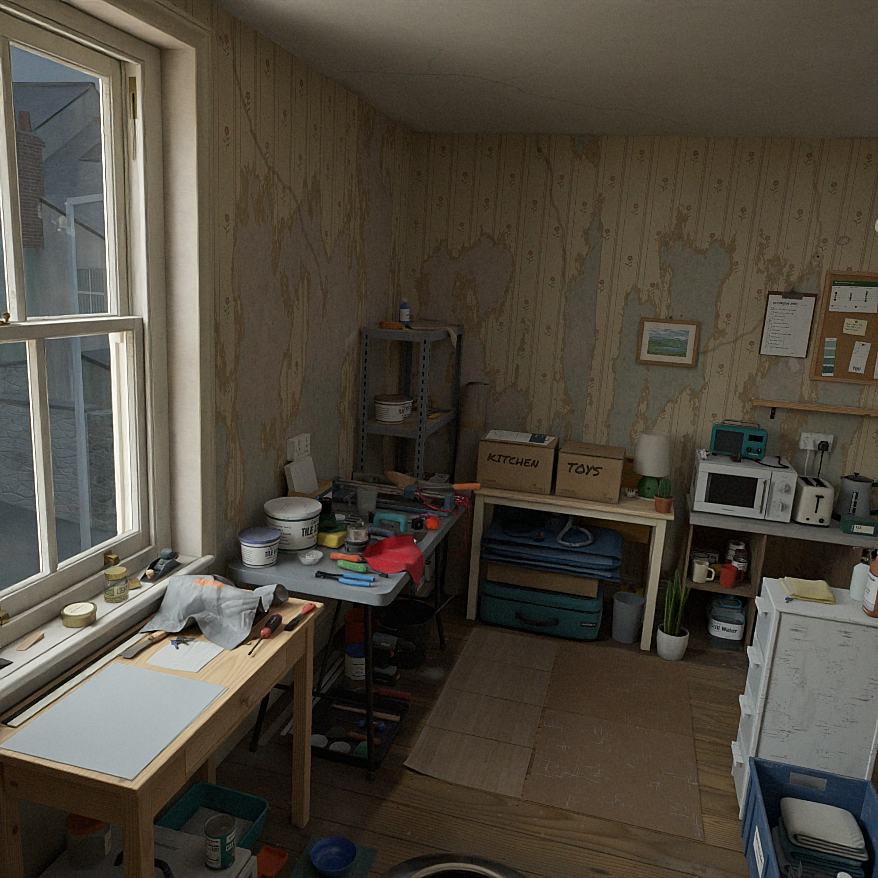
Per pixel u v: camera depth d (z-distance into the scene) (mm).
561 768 2835
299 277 2967
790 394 3878
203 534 2476
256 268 2633
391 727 3023
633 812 2623
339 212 3271
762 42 2269
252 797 2446
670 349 3974
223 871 1899
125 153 2168
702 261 3862
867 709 2438
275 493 2979
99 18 1913
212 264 2325
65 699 1765
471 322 4243
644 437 3797
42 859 1924
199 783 2493
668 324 3953
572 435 4220
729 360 3923
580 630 3815
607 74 2723
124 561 2277
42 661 1801
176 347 2345
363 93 3254
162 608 2203
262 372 2762
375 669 3334
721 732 3132
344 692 3185
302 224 2939
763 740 2550
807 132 3499
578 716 3179
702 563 3848
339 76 2986
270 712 3082
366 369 3662
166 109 2195
